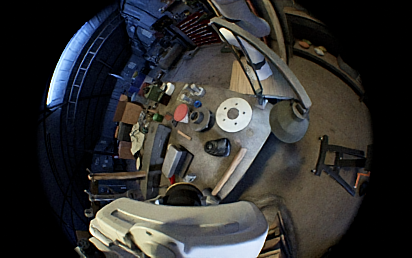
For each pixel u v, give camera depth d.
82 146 2.525
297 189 0.691
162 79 3.105
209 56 1.816
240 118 0.442
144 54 3.632
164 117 0.816
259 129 0.390
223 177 0.424
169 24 1.193
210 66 1.728
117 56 2.546
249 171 1.087
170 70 2.887
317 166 0.529
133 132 1.182
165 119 0.829
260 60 0.340
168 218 0.076
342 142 0.324
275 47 0.901
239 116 0.446
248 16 0.107
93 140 4.092
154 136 0.645
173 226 0.066
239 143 0.436
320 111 0.581
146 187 0.655
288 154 0.842
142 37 1.953
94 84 2.032
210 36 1.457
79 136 2.089
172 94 0.843
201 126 0.505
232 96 0.487
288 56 0.783
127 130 1.304
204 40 1.747
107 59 1.825
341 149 0.293
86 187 2.746
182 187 0.160
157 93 0.756
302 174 0.693
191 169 0.575
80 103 1.536
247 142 0.415
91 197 0.137
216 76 1.589
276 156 0.926
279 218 0.531
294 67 0.758
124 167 4.269
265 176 0.963
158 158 0.703
